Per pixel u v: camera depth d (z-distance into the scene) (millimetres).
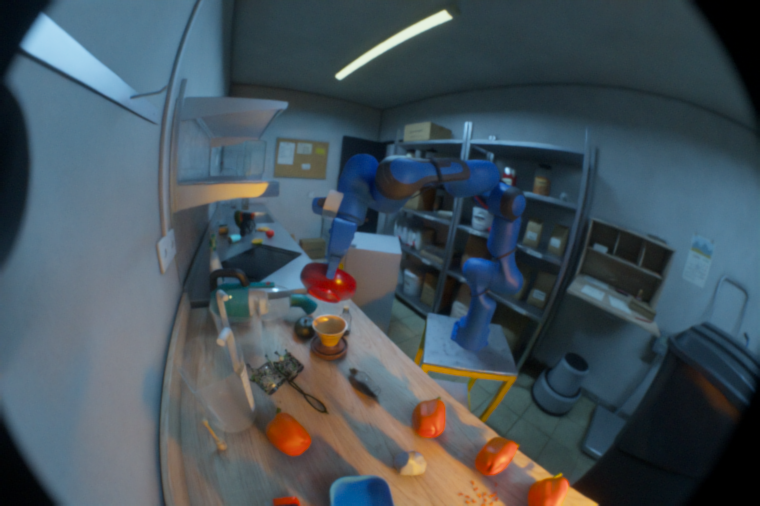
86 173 134
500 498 215
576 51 719
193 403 346
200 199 646
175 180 567
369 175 543
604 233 1155
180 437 250
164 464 153
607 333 1107
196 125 800
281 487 238
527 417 1126
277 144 2725
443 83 1992
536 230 1397
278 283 936
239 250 1230
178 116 497
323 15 1009
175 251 599
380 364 602
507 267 757
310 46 1450
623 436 294
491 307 833
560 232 1290
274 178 2876
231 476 226
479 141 1599
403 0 819
